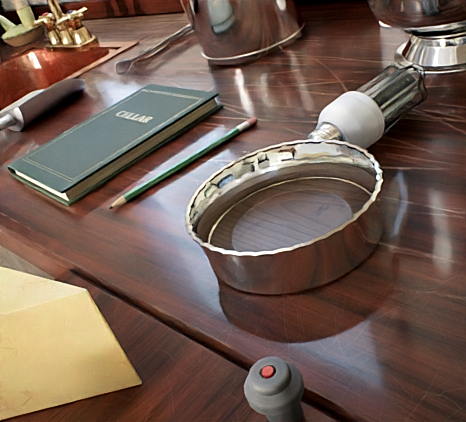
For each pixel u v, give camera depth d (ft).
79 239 1.594
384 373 0.922
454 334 0.944
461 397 0.846
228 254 1.109
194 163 1.775
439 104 1.614
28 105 2.511
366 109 1.433
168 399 1.013
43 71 4.190
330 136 1.411
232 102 2.104
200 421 0.953
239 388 0.986
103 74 2.982
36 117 2.607
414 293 1.046
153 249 1.436
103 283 1.388
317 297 1.114
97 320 0.969
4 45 4.675
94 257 1.490
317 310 1.085
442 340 0.941
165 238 1.462
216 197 1.400
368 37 2.242
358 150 1.287
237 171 1.430
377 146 1.524
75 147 2.041
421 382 0.887
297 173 1.448
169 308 1.223
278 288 1.140
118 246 1.499
